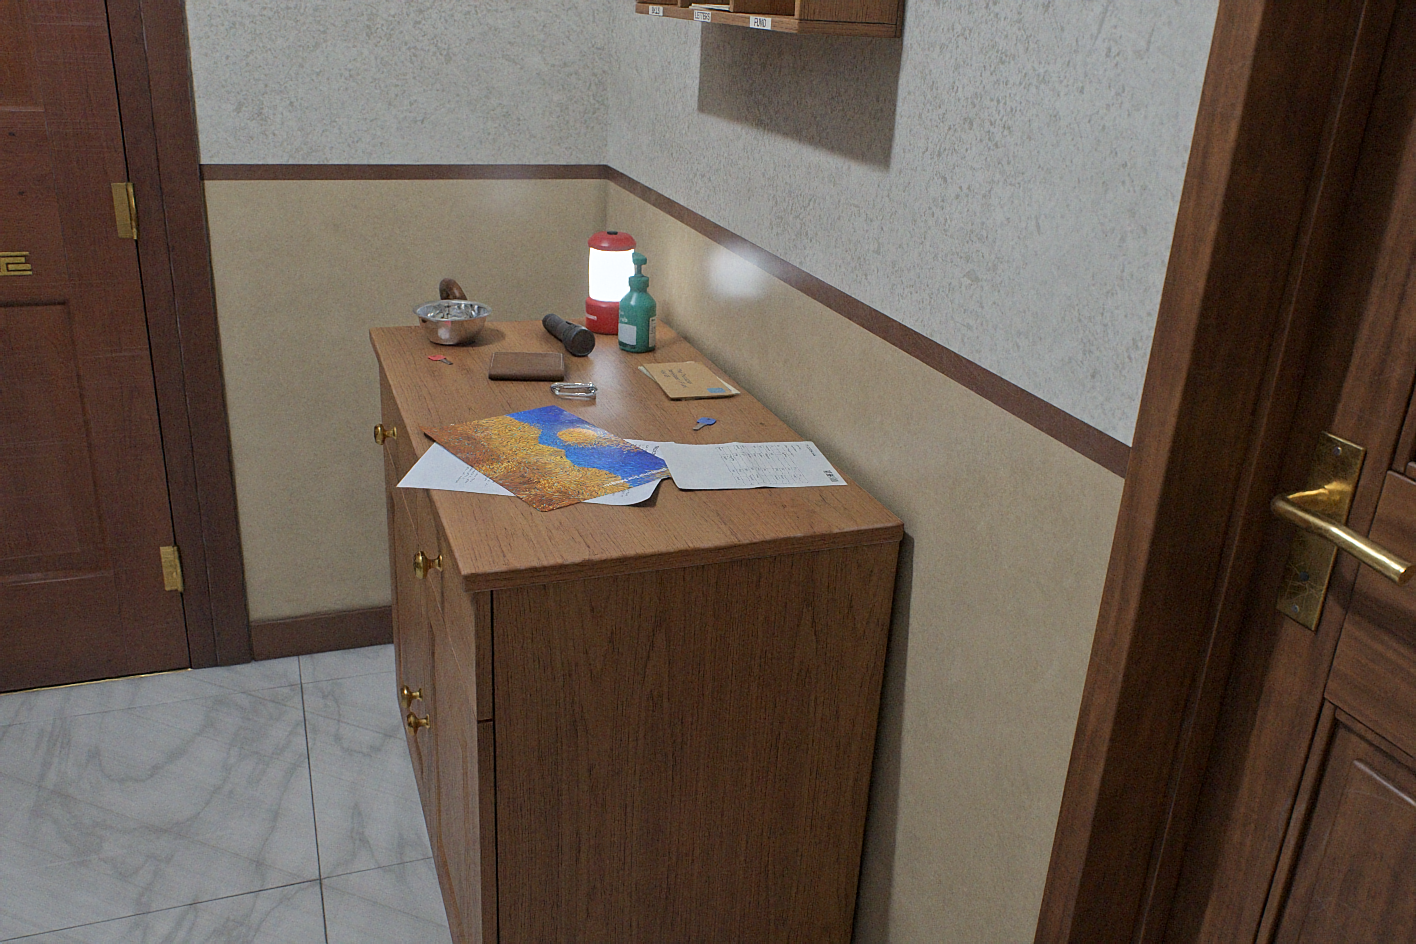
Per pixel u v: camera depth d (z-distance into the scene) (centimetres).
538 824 133.4
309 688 243.1
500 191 234.2
